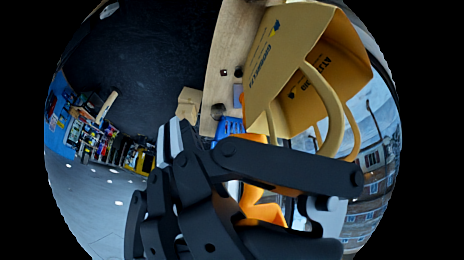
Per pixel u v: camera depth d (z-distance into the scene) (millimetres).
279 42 107
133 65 886
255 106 209
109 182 1695
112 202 912
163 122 2586
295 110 255
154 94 1546
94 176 1261
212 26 606
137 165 6433
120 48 541
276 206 268
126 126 3066
